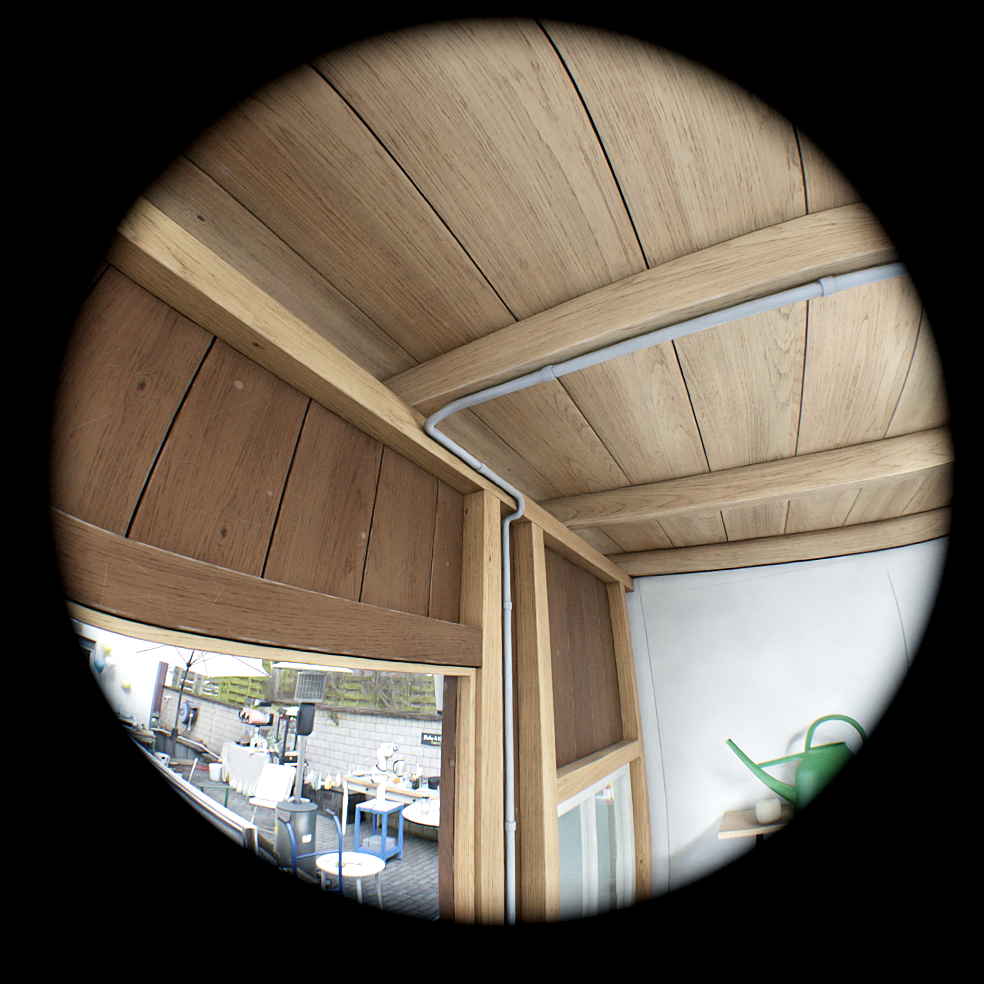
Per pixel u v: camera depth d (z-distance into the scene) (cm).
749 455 89.8
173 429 37.5
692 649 143.3
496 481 81.4
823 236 37.9
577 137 36.8
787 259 39.4
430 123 36.3
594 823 90.7
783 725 117.0
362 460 59.9
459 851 50.3
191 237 37.9
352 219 46.2
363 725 588.3
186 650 651.4
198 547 36.9
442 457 69.2
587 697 107.8
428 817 242.6
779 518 123.3
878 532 119.2
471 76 32.2
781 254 40.0
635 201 42.3
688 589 153.3
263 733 653.7
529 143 37.7
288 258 51.3
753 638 133.8
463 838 51.0
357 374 56.3
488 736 59.1
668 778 128.2
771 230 42.0
